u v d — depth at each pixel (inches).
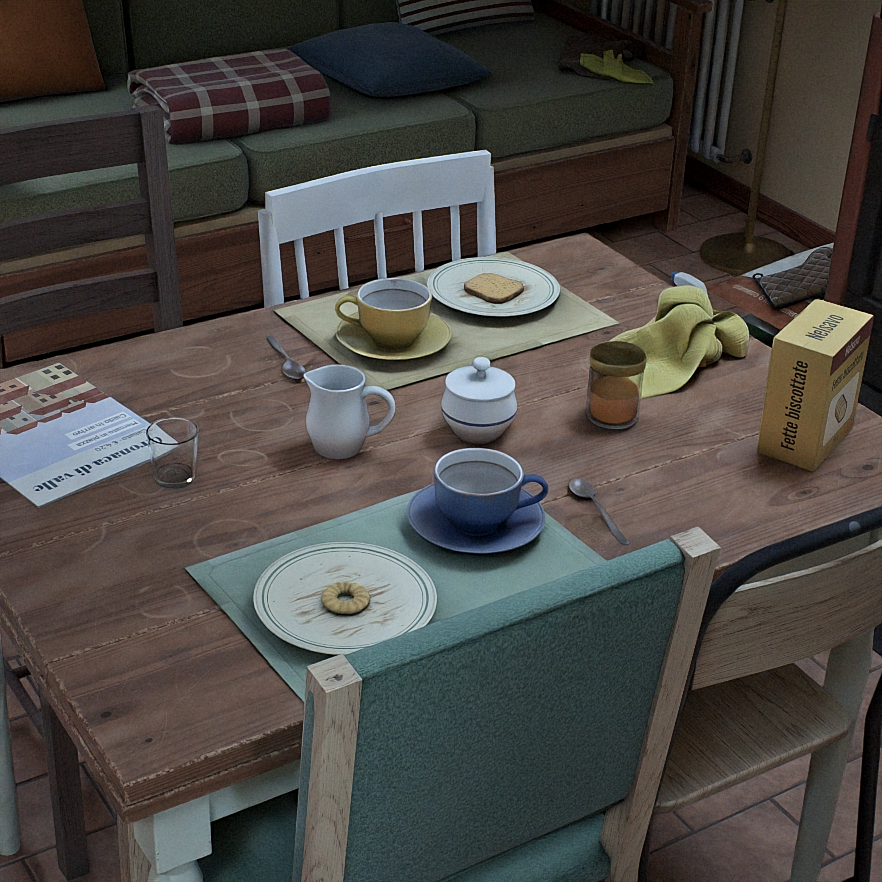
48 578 69.07
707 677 69.21
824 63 164.04
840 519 75.00
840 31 161.11
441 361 86.10
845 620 71.53
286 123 148.04
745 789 102.19
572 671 60.64
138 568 69.90
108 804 99.27
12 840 94.80
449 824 62.38
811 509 75.63
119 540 71.61
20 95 150.58
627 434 80.79
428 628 56.49
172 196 140.92
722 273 166.14
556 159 162.14
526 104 157.01
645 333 86.66
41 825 97.46
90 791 100.04
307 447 78.72
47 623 66.48
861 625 72.55
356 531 72.51
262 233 92.80
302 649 65.38
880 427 82.24
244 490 75.34
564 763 64.11
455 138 154.04
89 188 136.73
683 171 171.39
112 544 71.34
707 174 183.02
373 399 82.86
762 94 172.84
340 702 54.10
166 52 164.10
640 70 165.81
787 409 77.77
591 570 59.73
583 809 67.13
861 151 119.96
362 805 58.29
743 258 167.24
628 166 166.97
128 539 71.70
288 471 76.88
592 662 61.04
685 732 79.63
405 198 97.30
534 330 89.53
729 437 80.89
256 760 61.73
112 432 78.98
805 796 90.58
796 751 78.81
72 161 93.91
